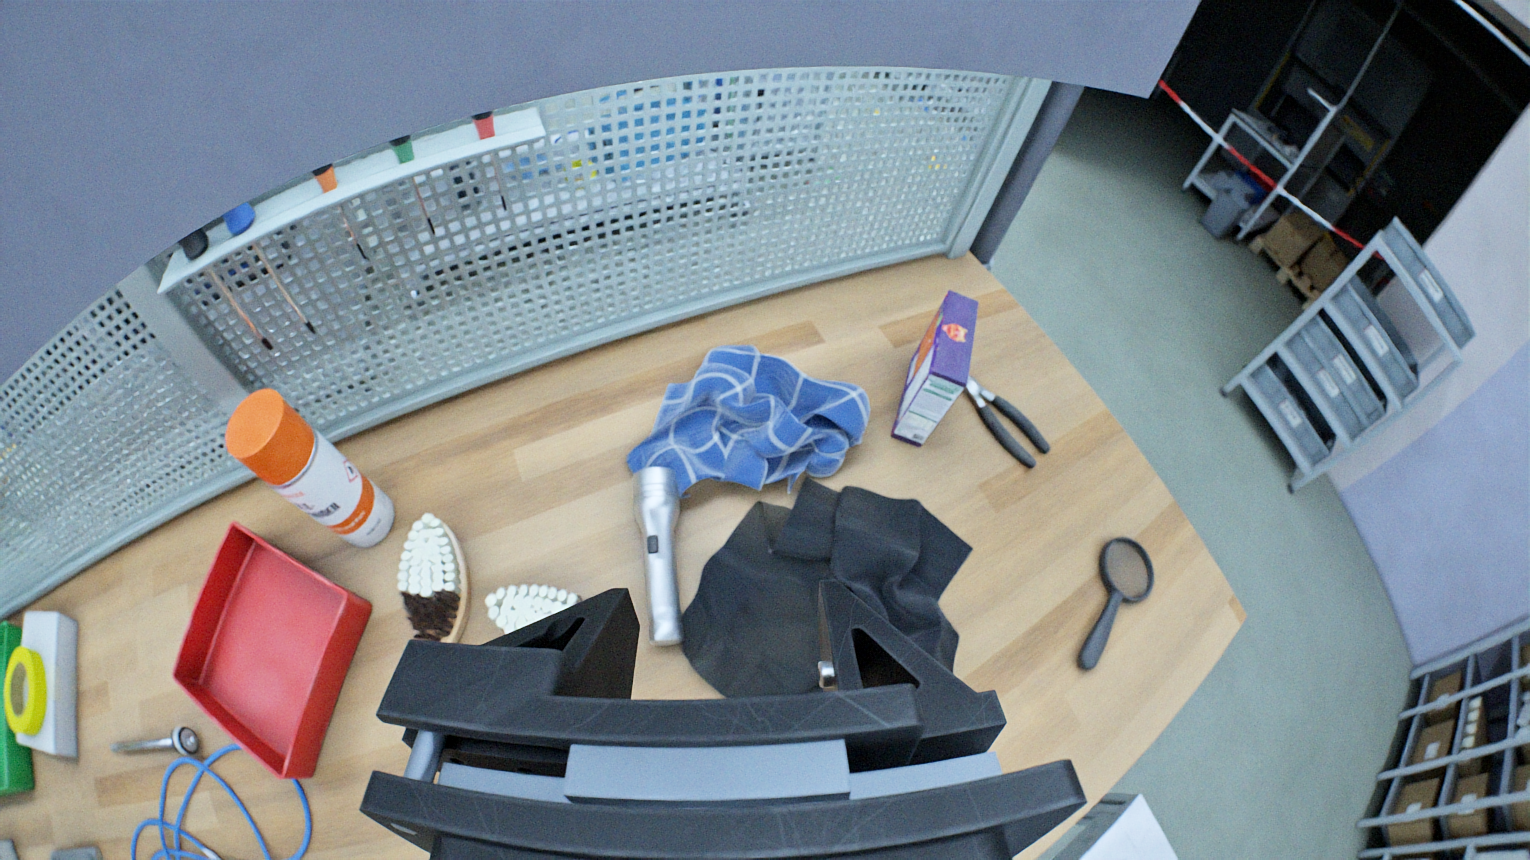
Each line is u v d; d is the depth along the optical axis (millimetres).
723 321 652
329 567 416
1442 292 930
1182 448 1875
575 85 119
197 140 65
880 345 668
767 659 444
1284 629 1472
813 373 628
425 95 99
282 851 249
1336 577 1642
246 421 280
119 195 54
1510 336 748
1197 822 1072
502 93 110
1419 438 1388
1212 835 1040
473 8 88
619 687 106
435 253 393
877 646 108
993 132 596
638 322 597
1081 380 697
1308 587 1592
